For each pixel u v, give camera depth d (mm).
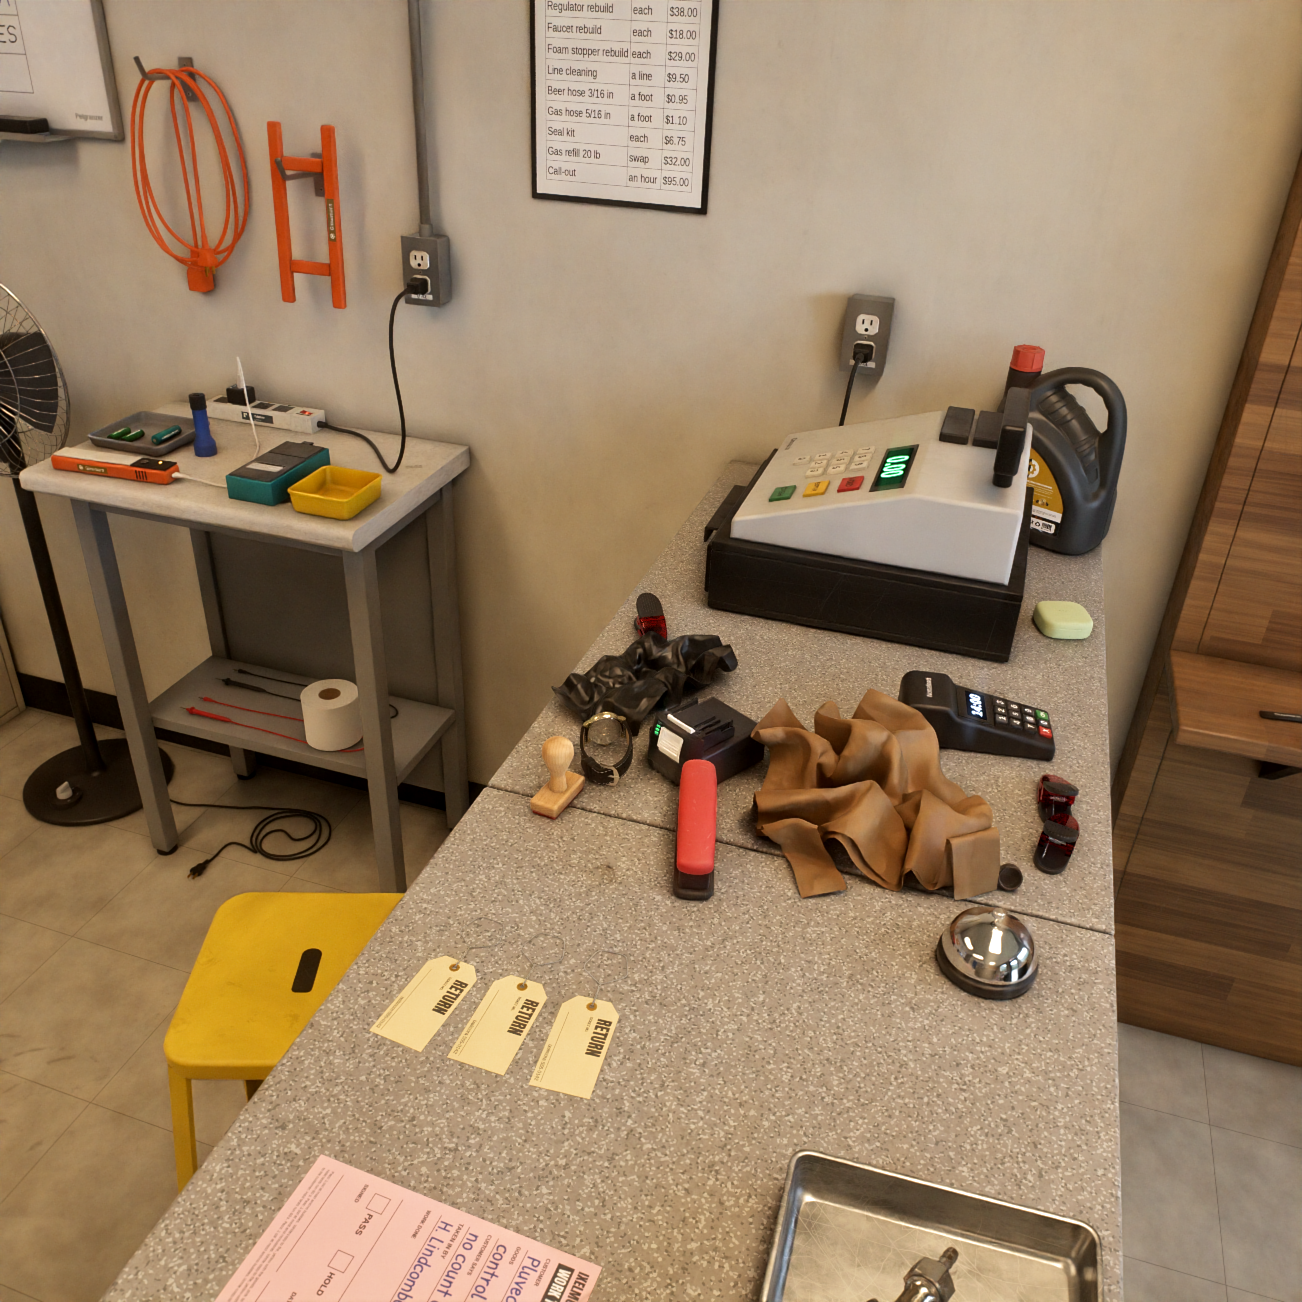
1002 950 944
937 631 1433
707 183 1785
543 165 1850
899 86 1641
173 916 2312
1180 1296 1706
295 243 2064
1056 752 1267
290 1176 789
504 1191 786
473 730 2496
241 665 2504
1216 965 2037
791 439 1699
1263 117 1521
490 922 1009
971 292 1746
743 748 1193
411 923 1004
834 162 1718
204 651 2639
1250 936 1986
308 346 2159
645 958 979
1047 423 1669
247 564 2392
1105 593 1907
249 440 2129
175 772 2720
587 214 1873
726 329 1893
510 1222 766
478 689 2435
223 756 2782
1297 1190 1866
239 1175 787
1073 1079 885
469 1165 802
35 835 2506
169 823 2443
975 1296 729
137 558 2564
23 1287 1649
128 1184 1800
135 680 2254
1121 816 1952
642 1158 812
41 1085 1951
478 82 1824
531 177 1872
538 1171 800
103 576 2116
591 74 1759
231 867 2444
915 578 1407
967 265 1729
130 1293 713
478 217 1933
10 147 2152
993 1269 745
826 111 1687
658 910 1030
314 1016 911
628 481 2086
